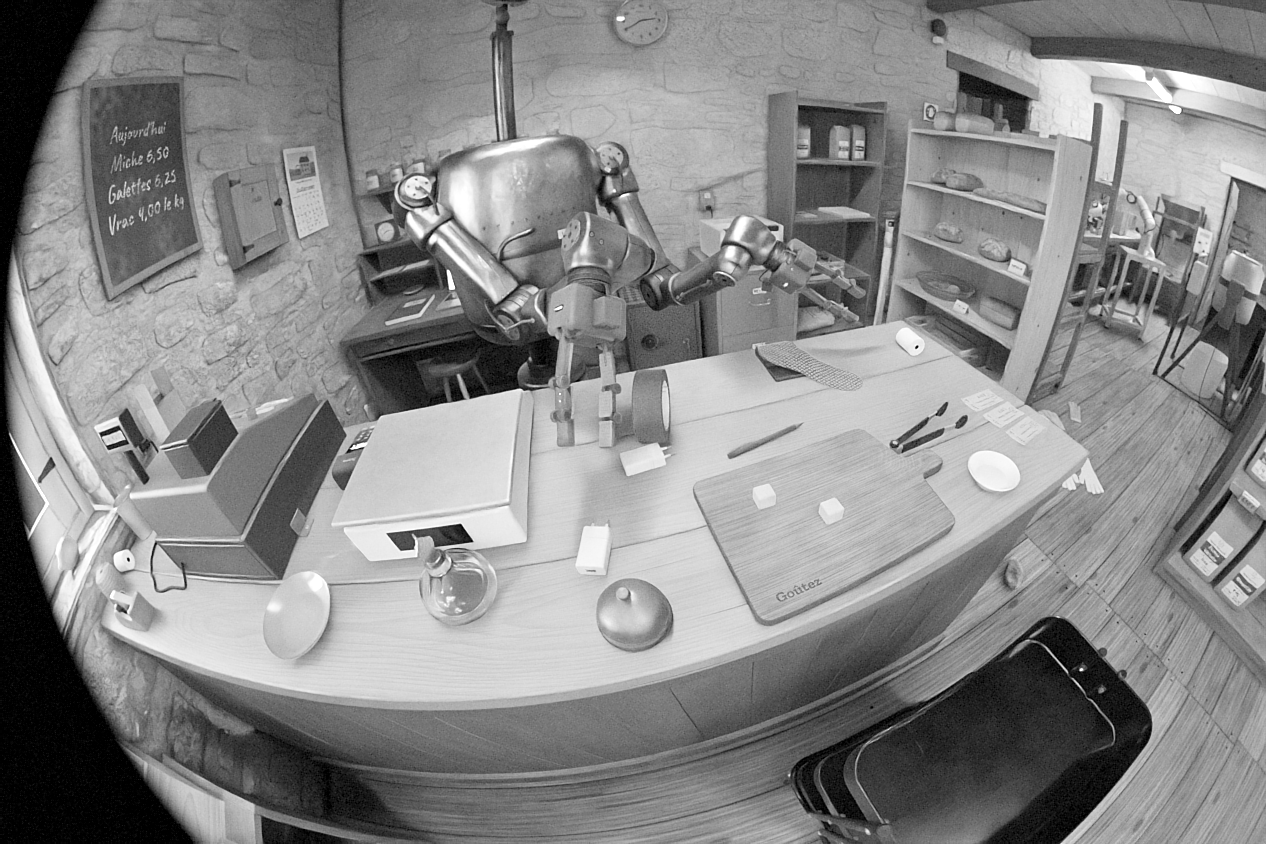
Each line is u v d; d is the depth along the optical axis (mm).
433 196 671
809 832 561
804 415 714
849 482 546
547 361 1067
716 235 2086
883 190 2803
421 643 304
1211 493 930
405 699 237
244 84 516
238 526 243
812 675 651
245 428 312
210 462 224
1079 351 2783
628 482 571
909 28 2227
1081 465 584
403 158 1582
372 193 1476
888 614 592
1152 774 365
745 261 754
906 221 2362
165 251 325
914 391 772
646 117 2026
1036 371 1975
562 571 431
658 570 445
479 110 1652
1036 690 411
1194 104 1981
